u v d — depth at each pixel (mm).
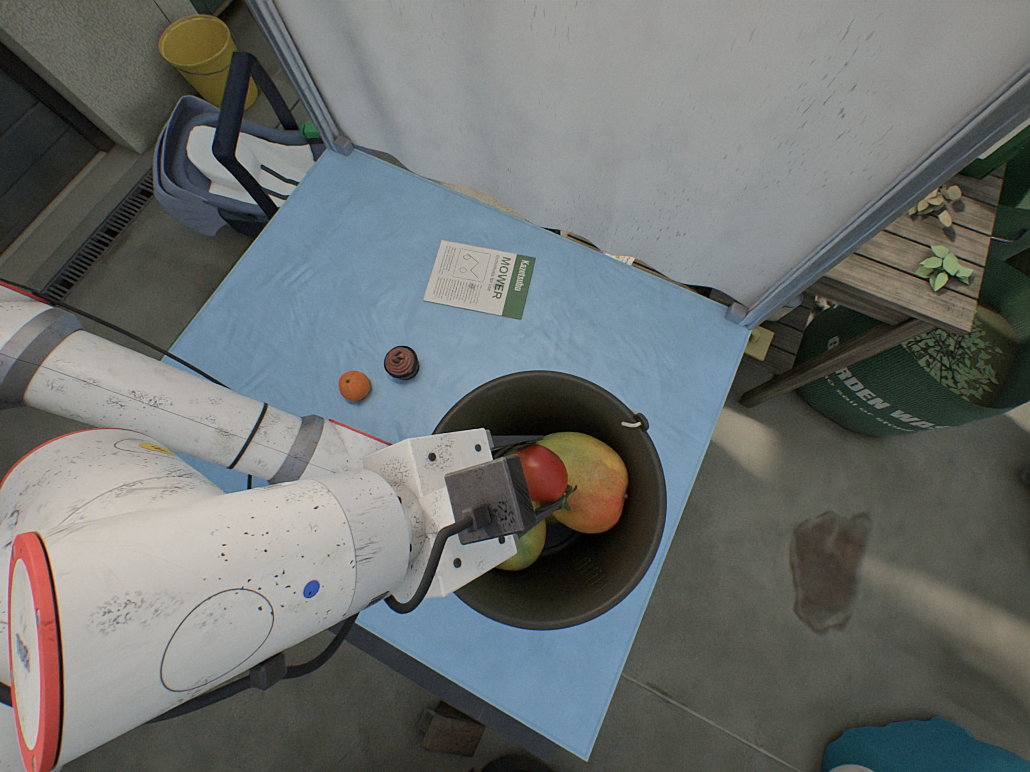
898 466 1482
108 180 1848
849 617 1351
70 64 1562
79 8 1522
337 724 1279
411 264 888
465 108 746
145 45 1735
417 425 792
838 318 1355
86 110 1703
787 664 1315
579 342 836
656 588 1378
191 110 1510
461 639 692
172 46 1784
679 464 768
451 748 1223
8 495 214
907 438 1509
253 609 166
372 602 226
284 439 532
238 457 507
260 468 525
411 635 694
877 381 1217
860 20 408
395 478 278
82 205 1813
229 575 162
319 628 200
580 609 495
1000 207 1255
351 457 570
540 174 774
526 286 867
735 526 1430
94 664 129
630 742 1261
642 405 800
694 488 1466
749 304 844
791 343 1372
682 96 552
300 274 883
